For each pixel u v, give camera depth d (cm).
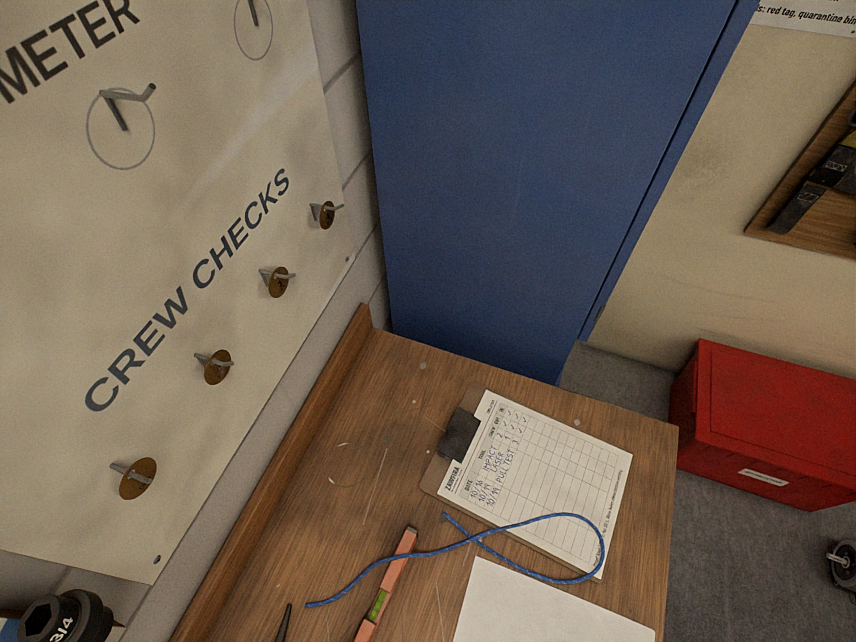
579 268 77.8
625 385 193.6
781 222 123.4
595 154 61.3
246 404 61.2
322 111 58.0
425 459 85.1
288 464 80.0
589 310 84.9
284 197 55.6
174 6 34.8
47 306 32.4
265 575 74.9
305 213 61.2
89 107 31.1
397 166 75.2
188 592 65.1
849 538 159.7
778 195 123.4
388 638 69.9
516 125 62.2
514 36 53.8
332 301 82.6
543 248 77.3
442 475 83.1
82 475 39.5
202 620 67.0
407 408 90.8
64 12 28.1
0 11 25.2
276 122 50.1
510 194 71.3
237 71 42.7
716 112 115.3
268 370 64.0
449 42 57.0
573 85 55.6
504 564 75.2
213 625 70.8
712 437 149.2
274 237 56.1
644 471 83.3
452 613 71.5
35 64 27.5
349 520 79.4
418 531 78.2
